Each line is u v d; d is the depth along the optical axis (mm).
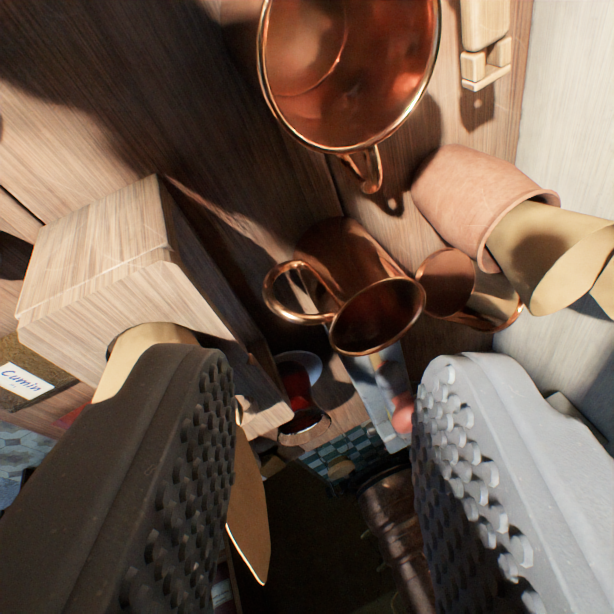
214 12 204
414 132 305
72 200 242
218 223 295
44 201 236
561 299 276
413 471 75
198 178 265
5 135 206
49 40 186
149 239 195
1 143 207
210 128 245
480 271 373
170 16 198
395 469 1102
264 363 371
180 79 220
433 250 417
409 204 357
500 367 52
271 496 1464
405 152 315
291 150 276
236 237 310
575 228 222
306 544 1322
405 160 321
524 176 270
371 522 1069
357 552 1259
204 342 231
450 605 53
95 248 205
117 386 164
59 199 239
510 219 261
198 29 206
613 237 246
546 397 560
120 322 197
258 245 324
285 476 1496
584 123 278
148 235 198
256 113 249
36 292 193
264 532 160
